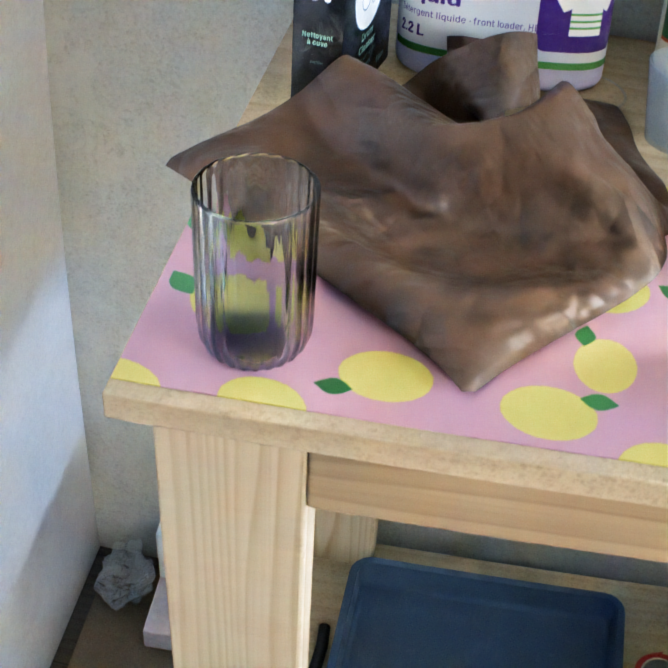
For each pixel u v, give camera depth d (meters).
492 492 0.670
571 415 0.652
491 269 0.741
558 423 0.646
